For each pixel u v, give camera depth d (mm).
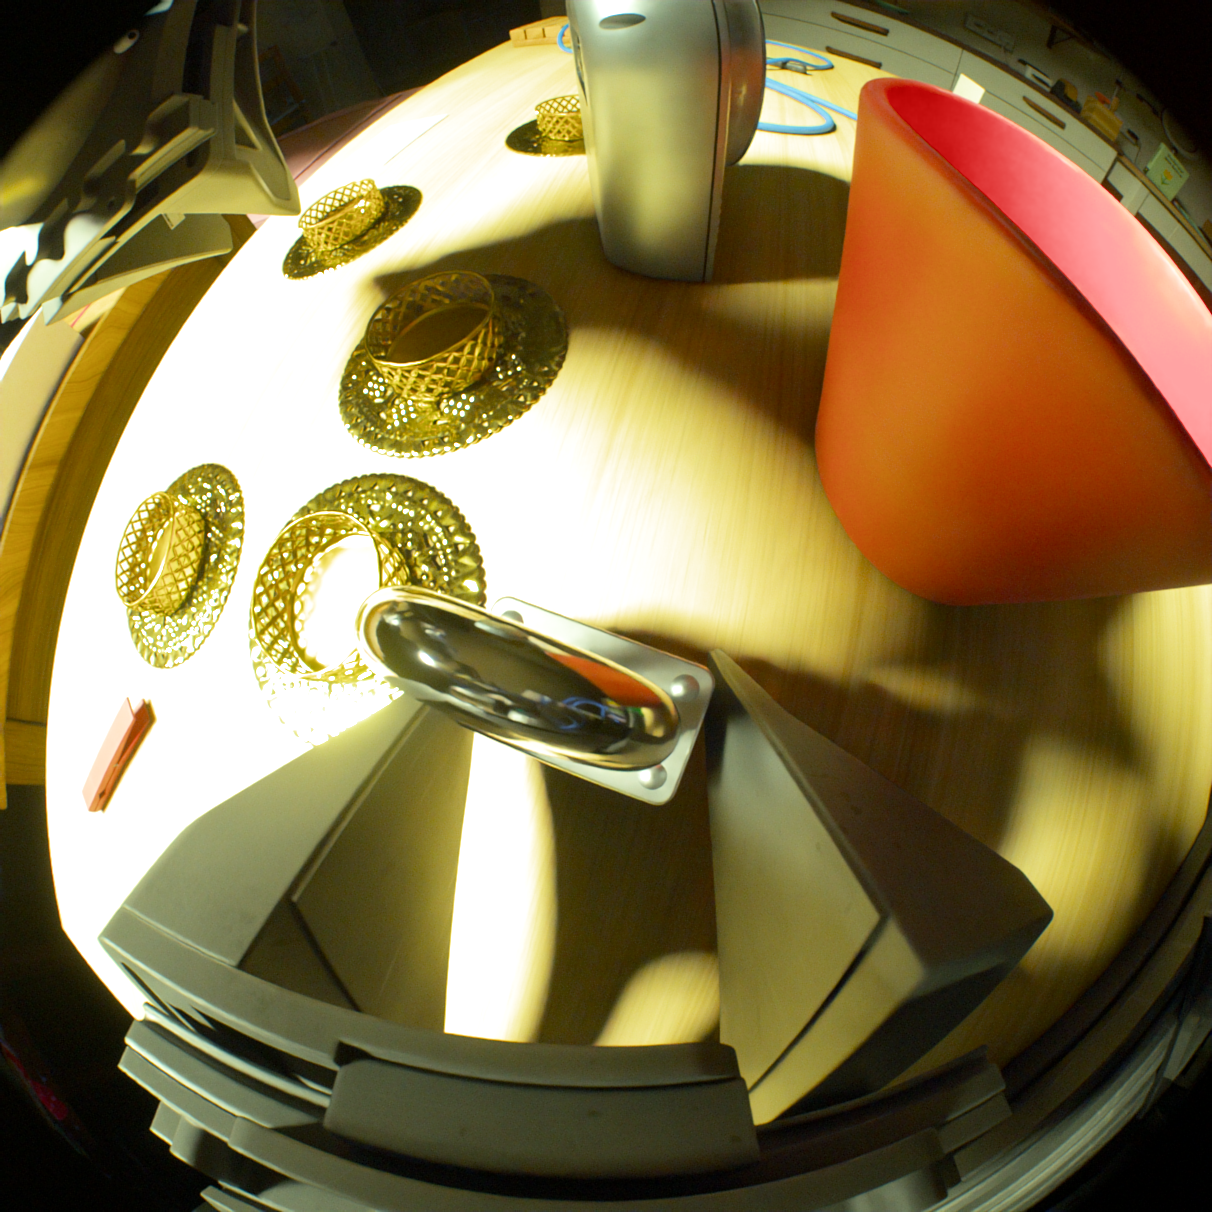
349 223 163
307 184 191
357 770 54
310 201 182
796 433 124
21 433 111
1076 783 96
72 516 177
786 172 154
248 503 134
